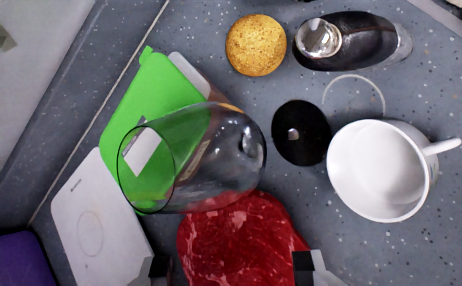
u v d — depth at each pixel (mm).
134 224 573
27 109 613
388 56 356
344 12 339
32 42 542
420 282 372
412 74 396
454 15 380
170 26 599
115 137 535
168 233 557
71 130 664
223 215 487
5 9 488
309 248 429
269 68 470
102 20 555
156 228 571
